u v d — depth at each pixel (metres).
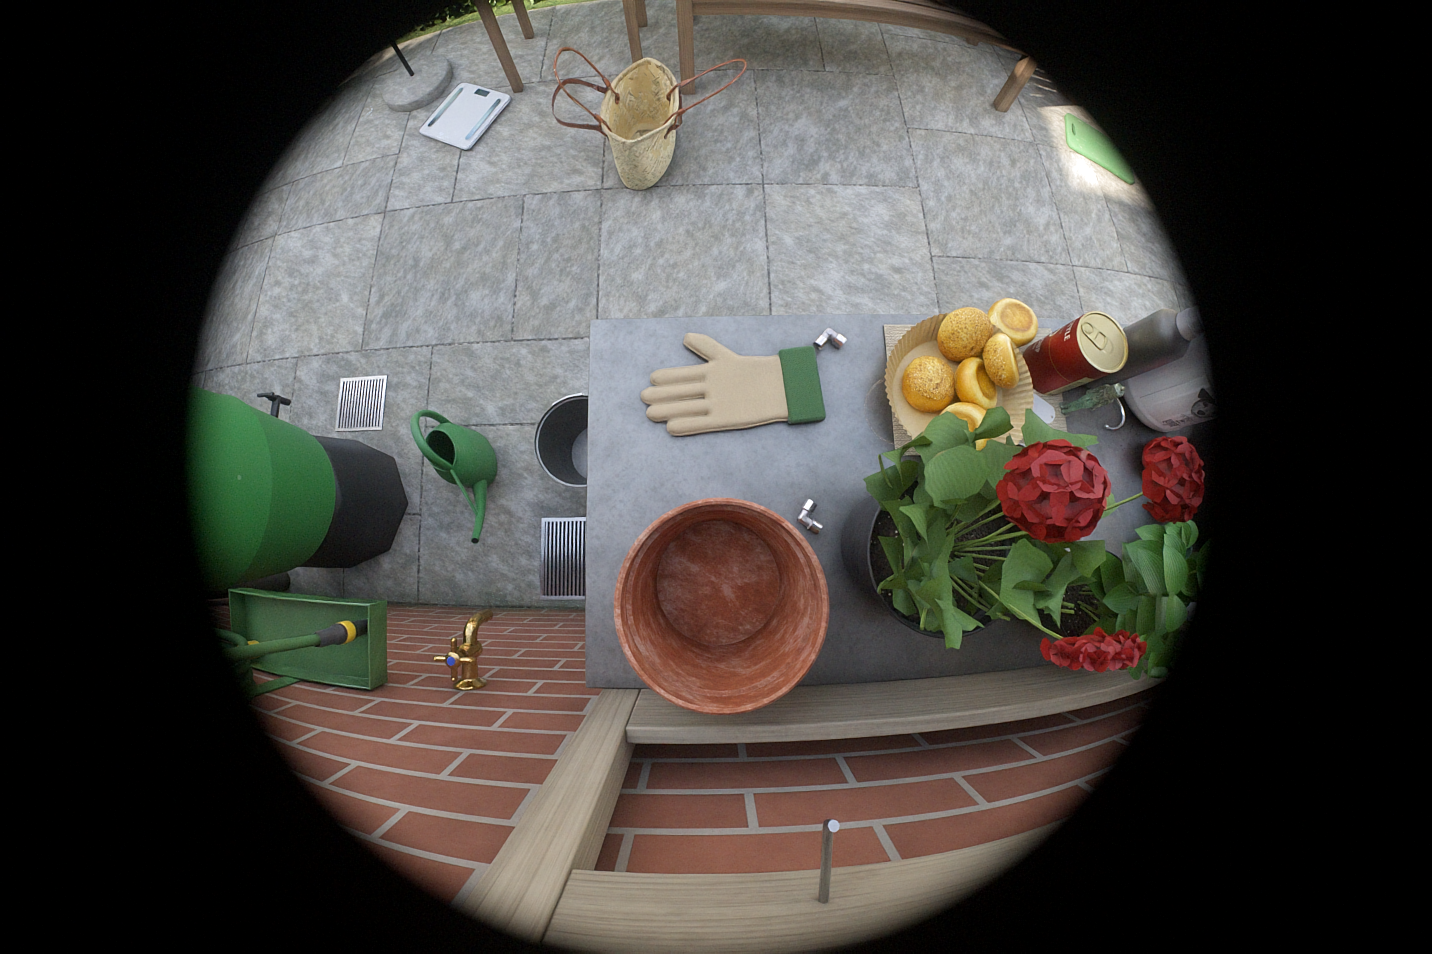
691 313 1.530
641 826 0.371
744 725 0.445
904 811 0.373
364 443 1.487
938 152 1.615
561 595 1.402
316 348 1.543
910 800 0.389
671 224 1.580
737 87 1.669
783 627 0.494
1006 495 0.248
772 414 0.583
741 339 0.614
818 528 0.560
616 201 1.598
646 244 1.570
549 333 1.529
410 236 1.599
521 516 1.443
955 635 0.301
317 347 1.544
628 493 0.587
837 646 0.555
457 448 1.281
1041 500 0.225
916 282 1.535
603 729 0.440
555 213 1.597
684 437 0.596
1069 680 0.482
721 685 0.441
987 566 0.448
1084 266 1.543
